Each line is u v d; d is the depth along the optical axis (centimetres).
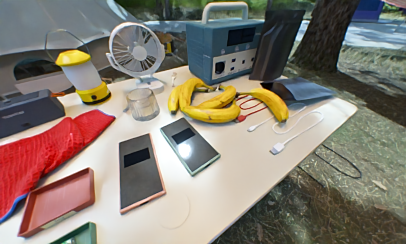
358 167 98.9
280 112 33.4
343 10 183.4
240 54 49.3
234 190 23.2
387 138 119.0
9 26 153.4
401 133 123.1
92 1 217.5
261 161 27.2
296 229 73.0
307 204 81.6
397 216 75.9
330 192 86.5
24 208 20.0
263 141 31.0
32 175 22.8
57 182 23.4
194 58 51.6
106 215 20.7
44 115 35.6
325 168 98.8
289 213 78.5
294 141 30.9
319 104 41.4
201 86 45.8
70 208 21.2
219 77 50.4
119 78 217.4
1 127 31.5
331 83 196.6
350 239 69.2
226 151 29.1
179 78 56.0
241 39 44.9
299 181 92.2
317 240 69.4
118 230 19.3
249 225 74.3
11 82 166.0
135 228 19.4
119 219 20.3
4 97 168.5
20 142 29.2
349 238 69.6
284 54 48.3
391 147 111.1
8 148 28.0
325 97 44.3
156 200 22.2
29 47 155.9
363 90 181.6
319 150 110.4
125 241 18.4
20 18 158.3
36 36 161.9
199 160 26.4
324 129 33.5
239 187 23.5
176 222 19.9
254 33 46.4
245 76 56.7
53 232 19.1
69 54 33.8
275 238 70.3
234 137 32.0
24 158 27.5
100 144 30.9
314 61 223.6
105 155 28.7
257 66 50.0
